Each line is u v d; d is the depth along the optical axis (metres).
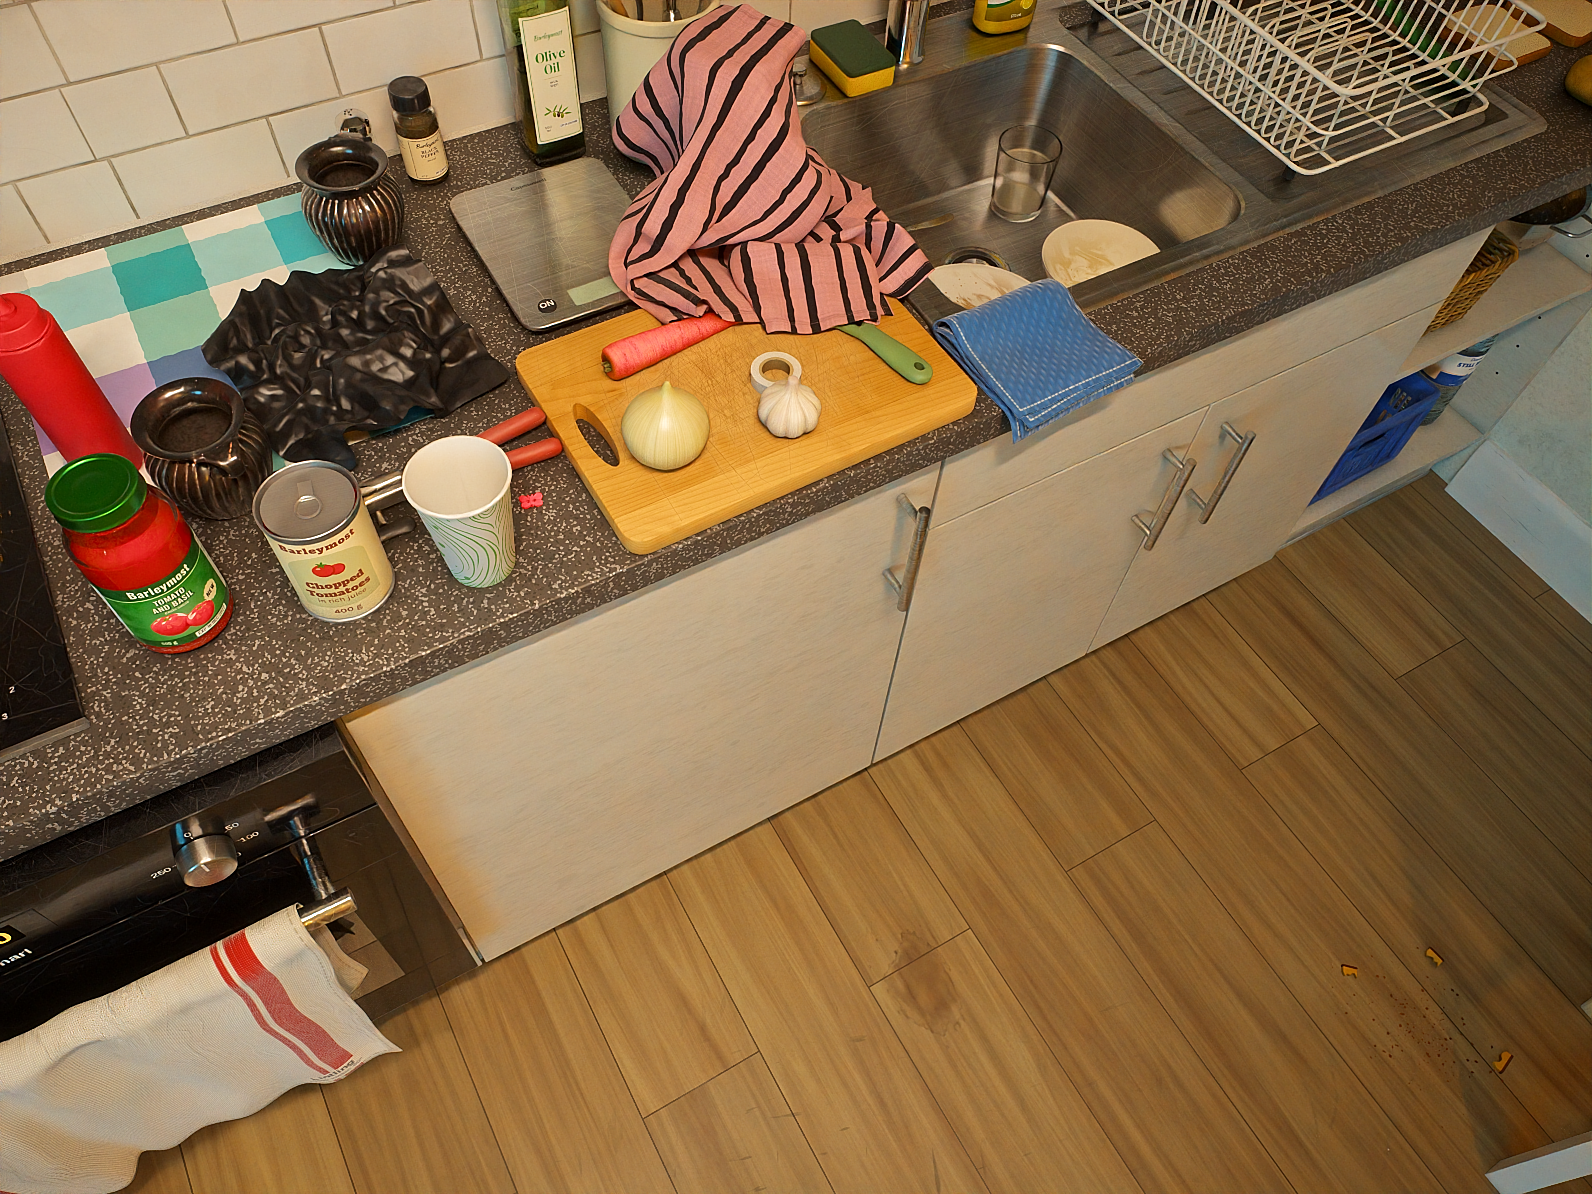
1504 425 2.098
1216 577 1.858
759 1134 1.549
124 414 1.017
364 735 0.977
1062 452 1.242
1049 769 1.870
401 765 1.042
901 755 1.871
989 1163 1.543
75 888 0.861
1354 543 2.160
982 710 1.924
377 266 1.077
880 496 1.115
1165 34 1.348
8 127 1.032
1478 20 1.468
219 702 0.867
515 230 1.151
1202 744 1.909
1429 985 1.704
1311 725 1.939
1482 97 1.357
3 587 0.907
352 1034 1.178
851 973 1.673
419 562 0.946
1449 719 1.958
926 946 1.700
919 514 1.100
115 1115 1.041
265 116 1.139
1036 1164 1.545
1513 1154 1.580
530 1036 1.604
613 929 1.692
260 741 0.877
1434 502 2.225
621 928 1.693
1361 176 1.293
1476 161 1.323
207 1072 1.051
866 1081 1.592
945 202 1.505
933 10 1.444
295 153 1.182
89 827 0.857
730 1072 1.590
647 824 1.433
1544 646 2.051
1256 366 1.329
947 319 1.096
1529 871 1.812
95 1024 0.908
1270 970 1.705
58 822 0.829
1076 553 1.479
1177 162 1.325
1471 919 1.764
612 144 1.264
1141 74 1.394
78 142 1.071
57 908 0.868
